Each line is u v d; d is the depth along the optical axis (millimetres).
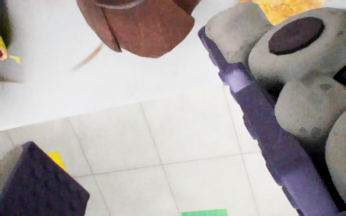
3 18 300
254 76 50
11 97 332
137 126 1389
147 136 1397
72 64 302
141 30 216
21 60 312
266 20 63
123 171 1497
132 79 294
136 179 1498
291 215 1385
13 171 76
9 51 312
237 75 55
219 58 59
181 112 1318
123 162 1478
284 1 238
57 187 85
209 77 277
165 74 285
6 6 294
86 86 307
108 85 302
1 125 349
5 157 81
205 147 1354
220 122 1296
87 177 1558
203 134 1333
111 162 1493
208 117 1299
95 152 1491
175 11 212
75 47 294
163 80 288
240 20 64
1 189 72
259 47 52
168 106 1320
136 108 1357
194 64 276
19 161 79
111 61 292
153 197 1515
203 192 1442
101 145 1469
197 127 1327
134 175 1492
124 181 1518
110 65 294
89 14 218
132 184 1514
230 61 56
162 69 284
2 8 296
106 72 297
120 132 1420
